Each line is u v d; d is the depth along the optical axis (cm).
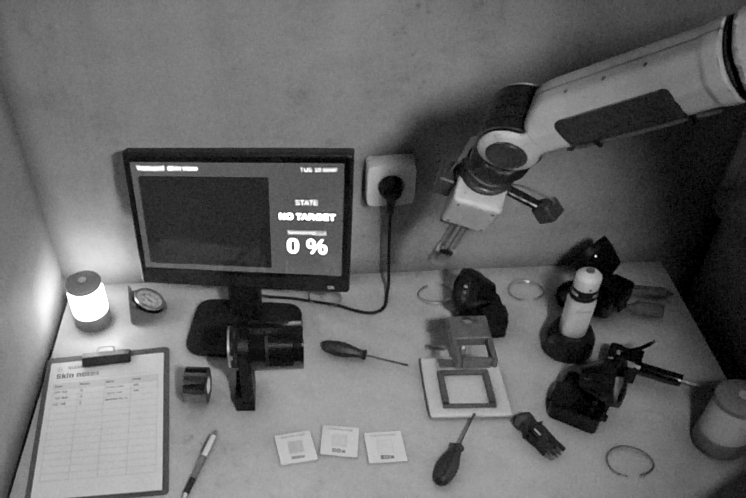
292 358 112.7
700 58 59.9
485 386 117.5
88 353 136.1
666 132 116.5
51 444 123.5
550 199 86.8
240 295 133.6
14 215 126.8
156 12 112.0
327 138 123.9
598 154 120.5
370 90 117.2
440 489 107.2
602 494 102.7
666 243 131.1
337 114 120.7
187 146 127.8
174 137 126.9
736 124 114.1
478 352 124.7
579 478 105.1
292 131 123.7
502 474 107.4
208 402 124.5
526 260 137.1
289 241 122.2
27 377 130.6
